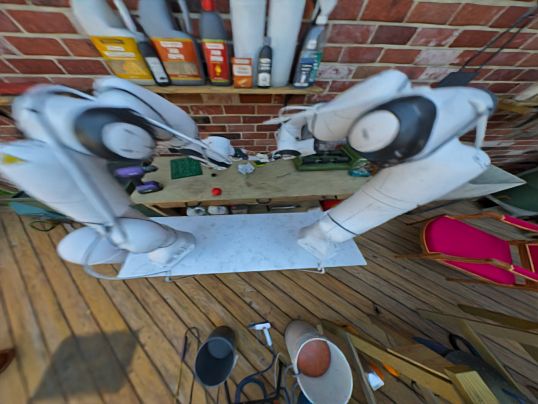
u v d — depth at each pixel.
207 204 0.964
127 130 0.201
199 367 0.819
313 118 0.351
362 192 0.313
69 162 0.187
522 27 0.609
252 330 1.049
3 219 1.609
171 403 0.834
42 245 1.426
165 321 1.071
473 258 0.965
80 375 0.893
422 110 0.163
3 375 0.887
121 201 0.298
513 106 0.814
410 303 1.181
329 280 1.279
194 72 0.592
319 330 1.053
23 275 1.249
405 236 1.586
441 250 1.107
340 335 0.919
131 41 0.499
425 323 1.098
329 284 1.258
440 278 1.311
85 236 0.808
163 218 0.772
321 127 0.331
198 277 1.270
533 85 0.757
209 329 1.048
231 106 0.846
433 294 1.226
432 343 0.914
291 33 0.512
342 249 0.681
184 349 0.962
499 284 1.016
